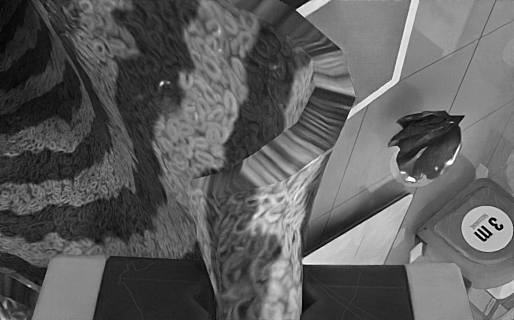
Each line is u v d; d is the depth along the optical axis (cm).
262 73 9.7
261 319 8.9
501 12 68.0
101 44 10.5
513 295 126.4
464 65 69.5
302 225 9.2
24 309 10.5
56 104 16.1
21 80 17.7
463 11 63.9
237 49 9.7
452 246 79.8
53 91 16.5
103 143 14.2
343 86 9.2
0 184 15.7
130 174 13.0
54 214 14.6
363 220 71.6
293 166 8.6
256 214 8.7
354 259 75.0
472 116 76.7
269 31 9.4
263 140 10.0
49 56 16.9
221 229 8.6
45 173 15.4
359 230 71.9
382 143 68.6
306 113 8.9
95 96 12.3
